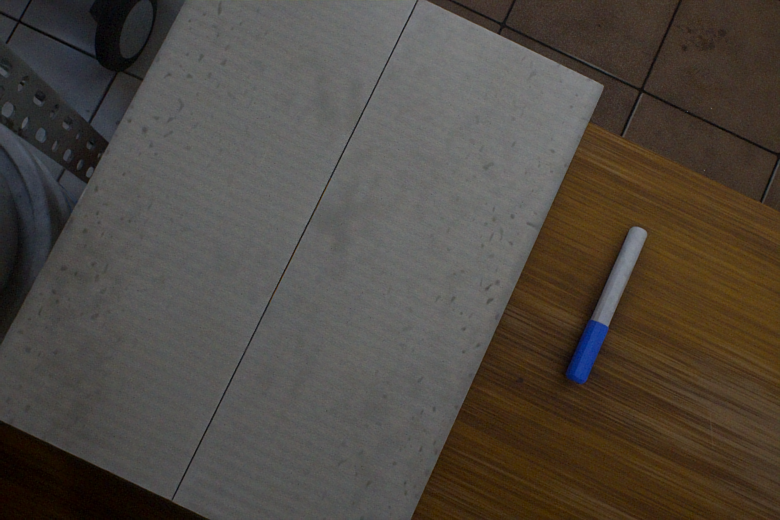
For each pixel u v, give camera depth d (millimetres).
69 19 1036
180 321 463
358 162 479
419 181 480
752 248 630
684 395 613
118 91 1027
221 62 483
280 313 466
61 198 747
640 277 622
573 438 604
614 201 629
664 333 618
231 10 488
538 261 620
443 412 464
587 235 624
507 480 598
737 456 609
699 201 632
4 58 424
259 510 453
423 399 465
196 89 480
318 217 474
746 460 609
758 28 1514
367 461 459
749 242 630
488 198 481
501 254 478
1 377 454
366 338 468
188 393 458
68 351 458
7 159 682
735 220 632
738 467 608
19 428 451
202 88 481
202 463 454
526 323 613
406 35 491
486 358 608
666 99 1487
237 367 466
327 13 491
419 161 482
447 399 465
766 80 1502
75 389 455
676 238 628
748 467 608
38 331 458
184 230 469
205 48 484
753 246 630
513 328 612
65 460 583
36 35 1031
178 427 456
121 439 453
